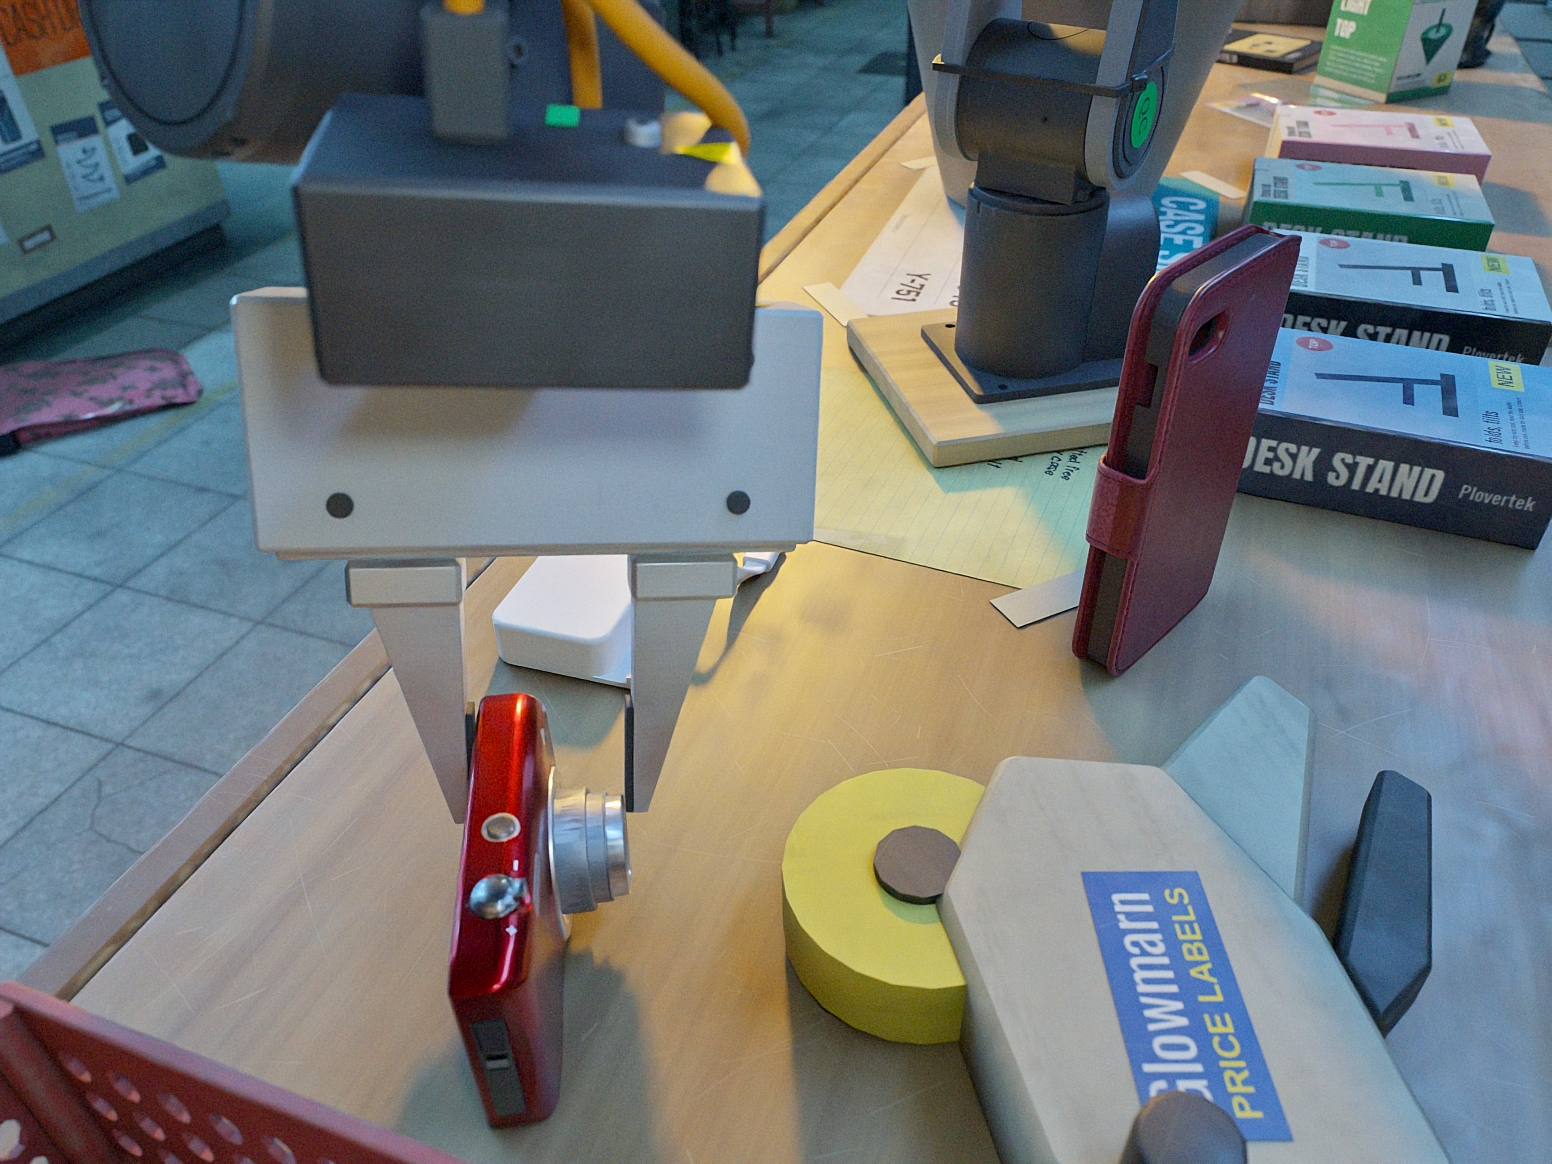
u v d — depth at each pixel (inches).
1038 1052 10.10
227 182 147.59
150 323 112.85
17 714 68.22
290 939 12.59
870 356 22.93
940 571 17.93
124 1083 9.31
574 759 14.74
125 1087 9.30
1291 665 16.08
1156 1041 10.16
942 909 11.43
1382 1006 10.73
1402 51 38.22
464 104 6.72
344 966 12.31
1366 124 31.79
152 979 12.21
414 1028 11.72
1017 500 19.51
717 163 7.02
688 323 6.94
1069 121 18.52
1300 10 48.83
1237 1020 10.32
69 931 12.71
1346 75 40.14
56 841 60.41
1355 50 39.58
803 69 192.84
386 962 12.35
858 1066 11.35
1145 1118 8.81
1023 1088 9.86
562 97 9.50
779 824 13.85
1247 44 44.45
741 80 187.29
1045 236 19.85
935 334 23.07
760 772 14.53
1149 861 11.77
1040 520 19.02
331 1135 8.09
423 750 14.90
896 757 14.72
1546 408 18.72
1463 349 22.11
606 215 6.48
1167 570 15.44
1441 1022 11.68
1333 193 27.23
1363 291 22.58
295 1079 11.29
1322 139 30.70
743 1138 10.78
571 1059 11.43
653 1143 10.75
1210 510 15.69
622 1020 11.77
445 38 6.50
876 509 19.33
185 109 7.82
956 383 21.78
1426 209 26.29
